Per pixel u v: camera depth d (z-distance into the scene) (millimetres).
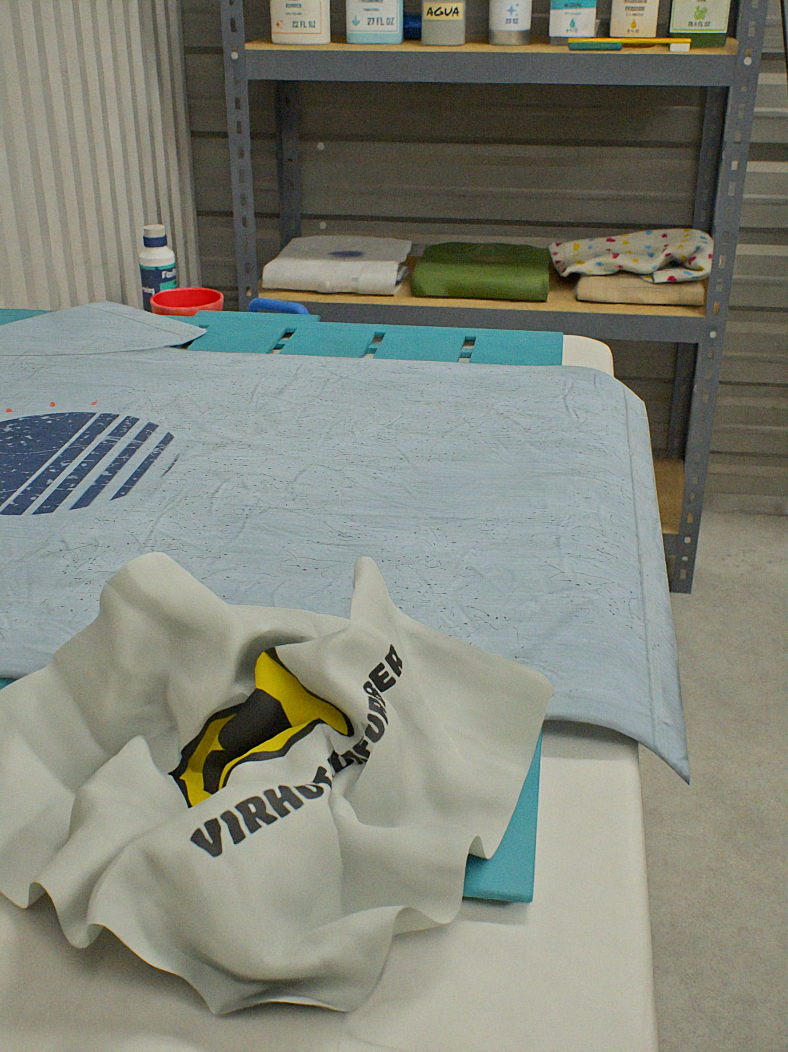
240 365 958
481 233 2268
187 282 2275
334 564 649
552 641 574
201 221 2340
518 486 740
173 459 781
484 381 920
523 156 2192
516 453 788
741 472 2394
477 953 419
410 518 700
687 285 1950
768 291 2221
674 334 1910
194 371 945
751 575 2178
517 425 834
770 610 2063
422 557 656
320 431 826
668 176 2151
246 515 704
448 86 2139
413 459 780
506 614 600
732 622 2027
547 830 477
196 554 660
